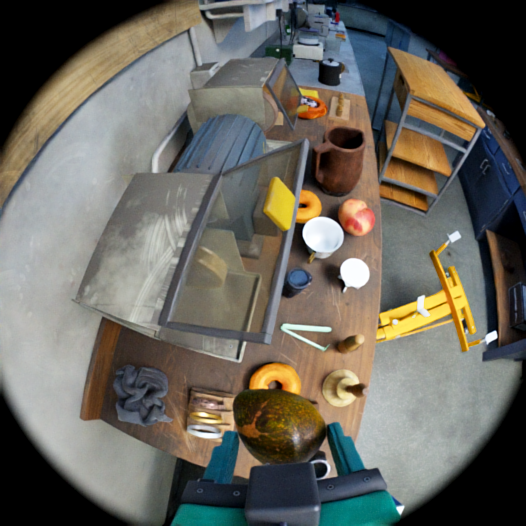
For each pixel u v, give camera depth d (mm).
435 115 950
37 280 316
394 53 1148
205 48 627
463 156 1058
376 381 1267
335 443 152
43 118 223
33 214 284
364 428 1161
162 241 274
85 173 385
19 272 272
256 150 451
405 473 983
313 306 564
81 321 446
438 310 937
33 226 290
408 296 1451
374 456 1075
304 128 820
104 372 503
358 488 89
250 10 485
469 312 1259
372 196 678
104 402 492
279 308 568
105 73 302
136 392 470
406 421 1138
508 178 1044
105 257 273
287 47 998
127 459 607
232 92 435
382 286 1493
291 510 67
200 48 600
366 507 72
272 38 1281
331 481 100
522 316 967
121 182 504
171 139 656
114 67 315
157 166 572
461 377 1185
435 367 1247
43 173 282
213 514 79
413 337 1344
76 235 403
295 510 67
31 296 303
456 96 888
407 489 923
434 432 1069
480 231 1504
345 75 1042
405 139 1397
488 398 1070
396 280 1501
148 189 310
